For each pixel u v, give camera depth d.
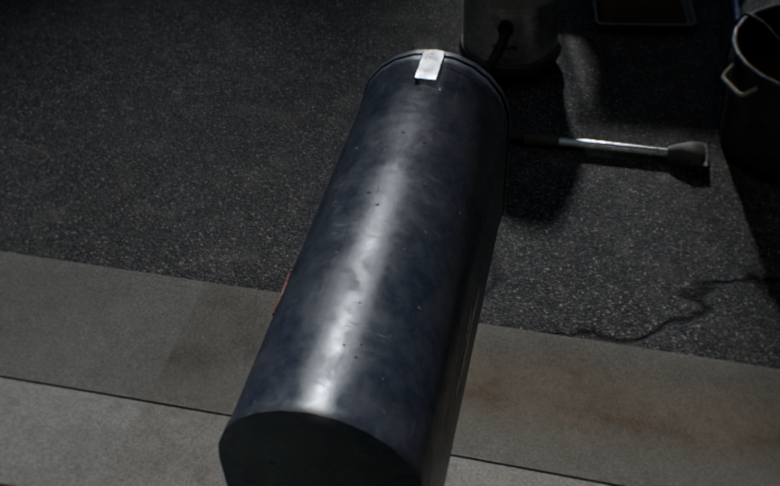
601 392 2.293
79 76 3.331
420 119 0.945
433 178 0.892
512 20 3.019
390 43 3.418
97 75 3.332
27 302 2.572
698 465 2.143
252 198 2.840
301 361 0.733
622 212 2.740
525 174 2.875
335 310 0.767
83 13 3.633
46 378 2.379
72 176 2.942
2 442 2.236
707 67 3.238
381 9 3.586
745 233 2.661
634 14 3.478
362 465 0.726
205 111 3.161
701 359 2.352
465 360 0.944
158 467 2.171
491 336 2.427
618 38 3.386
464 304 0.869
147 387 2.348
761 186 2.799
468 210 0.905
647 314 2.461
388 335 0.757
